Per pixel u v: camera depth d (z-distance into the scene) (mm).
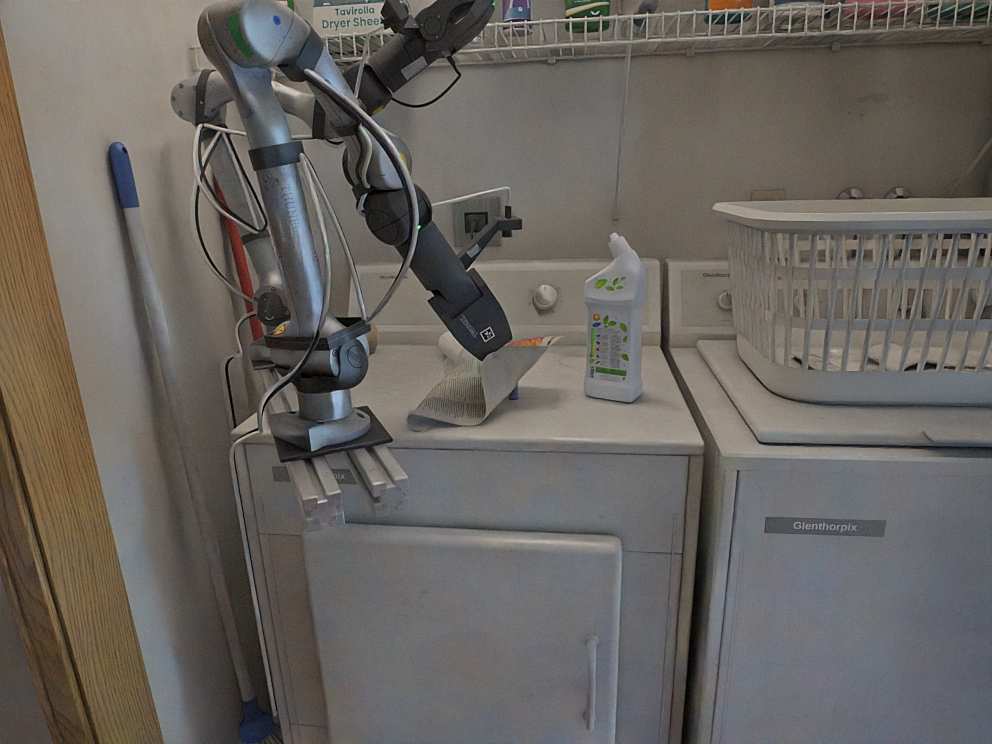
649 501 888
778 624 872
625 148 1445
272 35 620
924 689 872
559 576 891
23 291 796
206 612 1238
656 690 979
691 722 1004
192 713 1190
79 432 891
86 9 913
